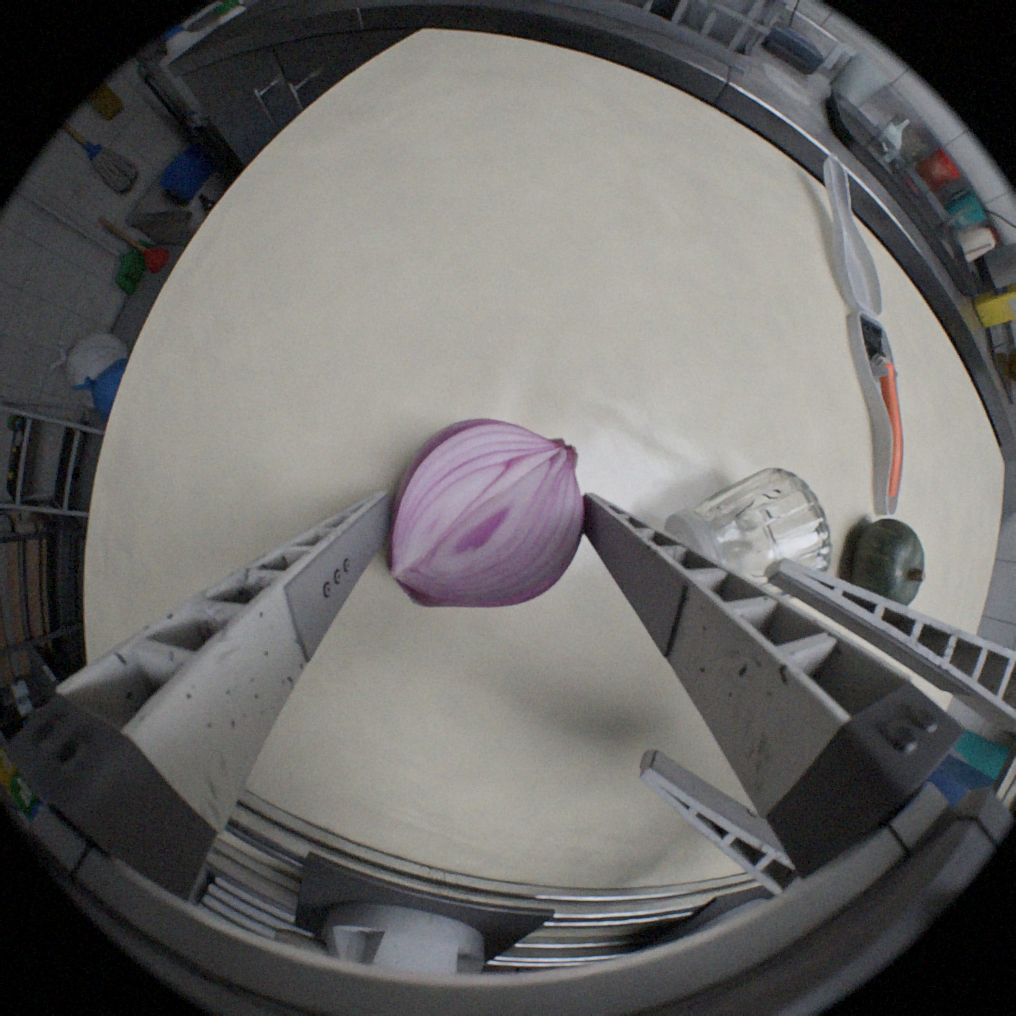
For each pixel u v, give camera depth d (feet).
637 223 0.536
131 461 0.479
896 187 0.508
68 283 1.669
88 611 0.473
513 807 0.567
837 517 0.595
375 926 0.372
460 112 0.495
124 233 1.983
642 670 0.570
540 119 0.509
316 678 0.529
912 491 0.624
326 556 0.234
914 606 0.648
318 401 0.512
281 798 0.531
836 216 0.510
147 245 2.649
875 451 0.594
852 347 0.583
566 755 0.568
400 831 0.553
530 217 0.522
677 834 0.606
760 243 0.558
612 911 0.517
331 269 0.501
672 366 0.551
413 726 0.545
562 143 0.517
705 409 0.559
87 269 1.877
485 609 0.545
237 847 0.525
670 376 0.552
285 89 0.811
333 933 0.343
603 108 0.516
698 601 0.184
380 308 0.512
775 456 0.574
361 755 0.541
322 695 0.531
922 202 0.583
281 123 1.087
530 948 0.559
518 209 0.520
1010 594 1.124
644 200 0.535
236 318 0.489
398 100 0.479
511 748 0.560
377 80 0.466
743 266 0.556
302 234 0.490
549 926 0.492
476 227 0.516
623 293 0.540
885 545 0.487
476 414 0.532
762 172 0.553
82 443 2.899
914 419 0.619
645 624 0.246
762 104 0.518
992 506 0.720
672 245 0.543
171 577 0.498
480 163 0.508
